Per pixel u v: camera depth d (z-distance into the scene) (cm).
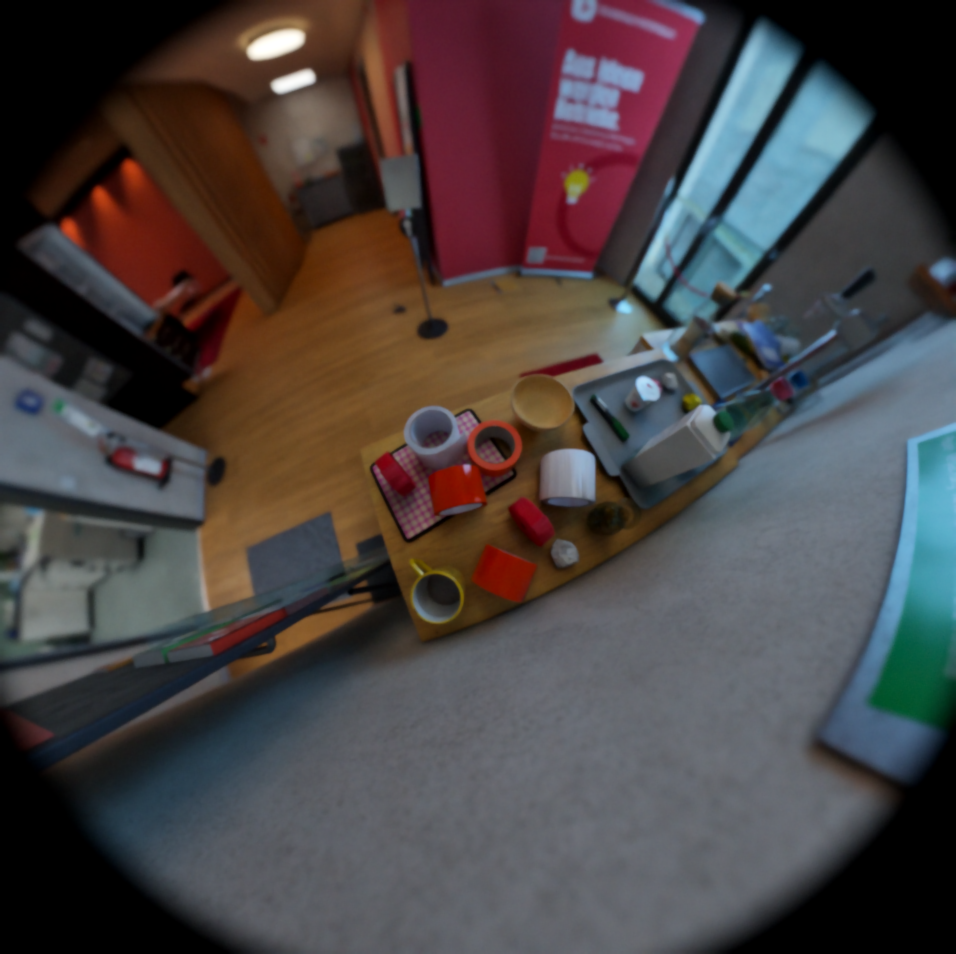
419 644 38.0
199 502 138.9
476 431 44.1
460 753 11.0
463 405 161.3
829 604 5.9
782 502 18.6
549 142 84.4
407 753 11.8
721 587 15.0
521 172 117.3
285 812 5.8
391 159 66.4
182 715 16.4
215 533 135.6
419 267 129.5
